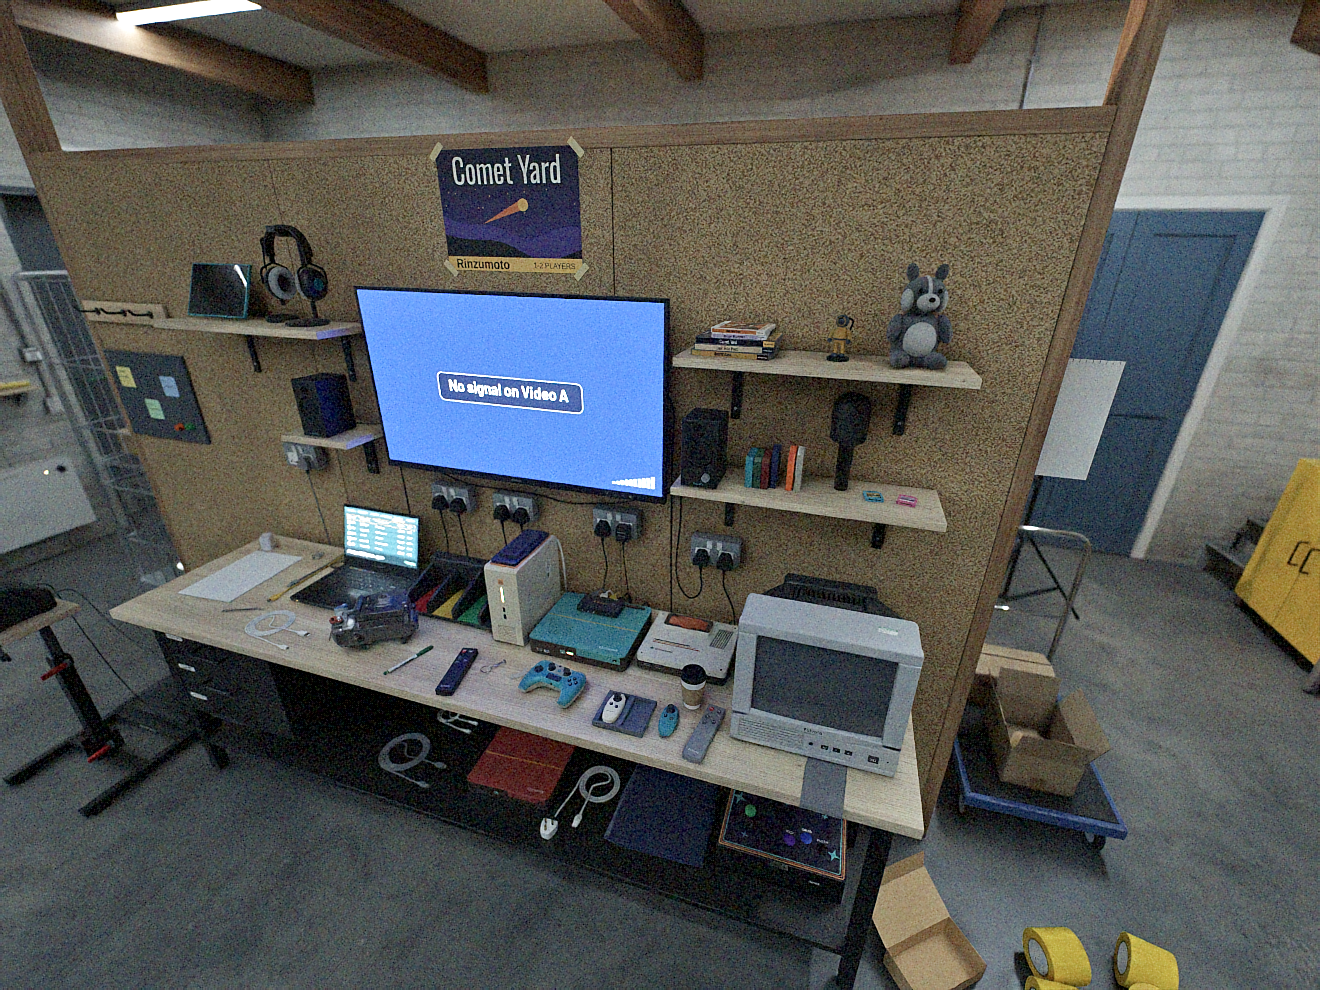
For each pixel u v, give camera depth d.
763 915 1.534
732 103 3.430
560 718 1.396
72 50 3.314
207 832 1.899
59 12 2.847
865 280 1.323
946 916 1.635
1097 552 3.802
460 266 1.612
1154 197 3.015
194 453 2.273
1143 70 1.051
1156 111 2.894
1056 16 2.868
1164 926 1.679
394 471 1.990
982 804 1.886
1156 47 1.034
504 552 1.580
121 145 3.592
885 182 1.237
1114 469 3.595
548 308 1.484
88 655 2.697
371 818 1.956
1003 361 1.303
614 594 1.775
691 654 1.552
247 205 1.746
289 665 1.588
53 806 1.975
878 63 3.151
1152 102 2.885
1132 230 3.105
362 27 2.835
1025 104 3.018
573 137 1.391
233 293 1.768
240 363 2.009
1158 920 1.694
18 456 3.330
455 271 1.622
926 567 1.549
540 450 1.663
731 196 1.338
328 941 1.608
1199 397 3.295
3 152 3.105
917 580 1.571
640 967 1.563
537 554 1.636
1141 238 3.107
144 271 1.976
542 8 3.006
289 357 1.931
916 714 1.740
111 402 3.871
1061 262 1.199
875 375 1.200
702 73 3.399
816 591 1.418
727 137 1.293
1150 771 2.187
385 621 1.580
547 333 1.512
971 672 1.630
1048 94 2.991
